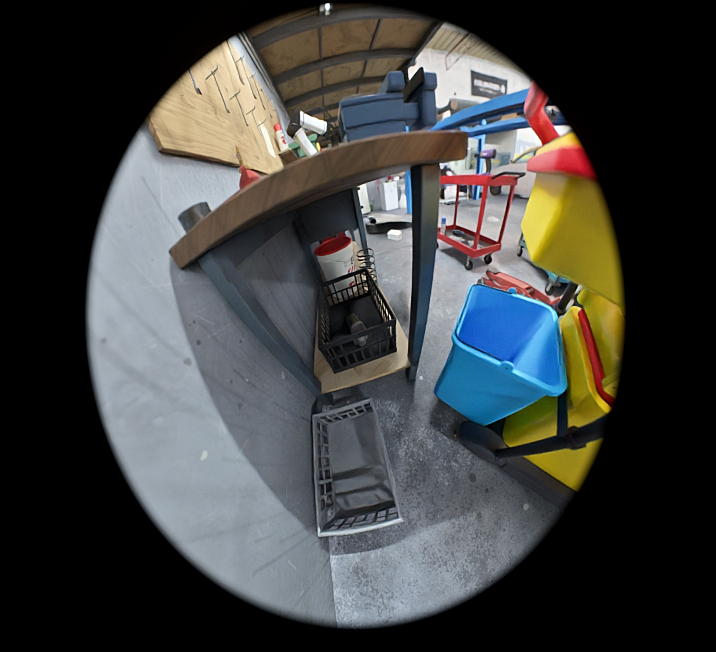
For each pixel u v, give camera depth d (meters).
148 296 0.141
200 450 0.165
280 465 0.341
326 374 0.725
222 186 0.342
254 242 0.404
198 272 0.251
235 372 0.308
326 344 0.571
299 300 0.883
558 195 0.087
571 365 0.168
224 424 0.233
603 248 0.061
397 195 4.434
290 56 0.708
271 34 0.429
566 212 0.083
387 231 2.734
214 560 0.089
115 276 0.090
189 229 0.186
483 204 0.851
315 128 0.622
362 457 0.571
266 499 0.246
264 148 0.651
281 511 0.265
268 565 0.154
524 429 0.269
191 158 0.218
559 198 0.086
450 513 0.343
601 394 0.095
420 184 0.233
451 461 0.465
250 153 0.492
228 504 0.164
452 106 0.192
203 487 0.141
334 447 0.626
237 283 0.300
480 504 0.324
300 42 0.598
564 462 0.164
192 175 0.228
